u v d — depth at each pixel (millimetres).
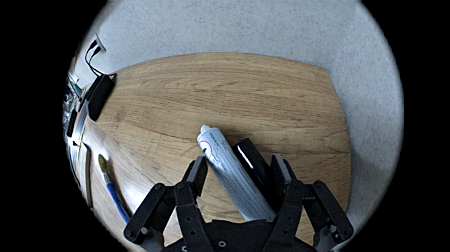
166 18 158
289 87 173
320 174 108
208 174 120
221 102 164
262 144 134
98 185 85
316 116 147
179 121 153
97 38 113
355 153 112
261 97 165
